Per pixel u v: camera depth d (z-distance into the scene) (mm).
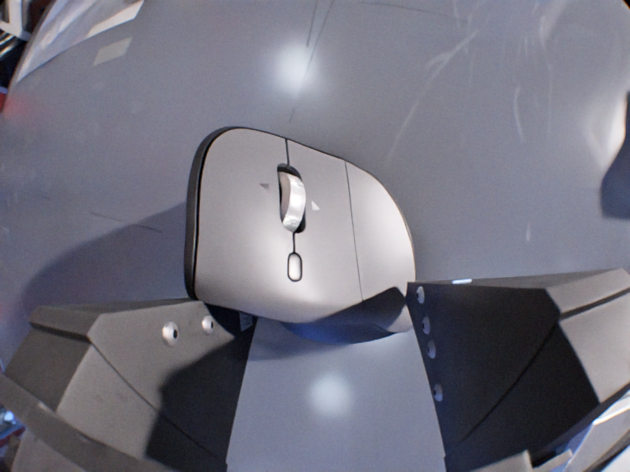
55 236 166
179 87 145
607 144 112
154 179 150
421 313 96
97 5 151
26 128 170
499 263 131
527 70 118
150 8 144
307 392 148
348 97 135
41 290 175
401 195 135
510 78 121
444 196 133
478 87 125
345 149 137
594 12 91
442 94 128
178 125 146
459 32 123
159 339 51
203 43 141
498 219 130
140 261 155
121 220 155
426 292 90
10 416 762
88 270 162
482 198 130
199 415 59
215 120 143
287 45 136
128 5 146
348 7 130
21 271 180
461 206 132
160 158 149
